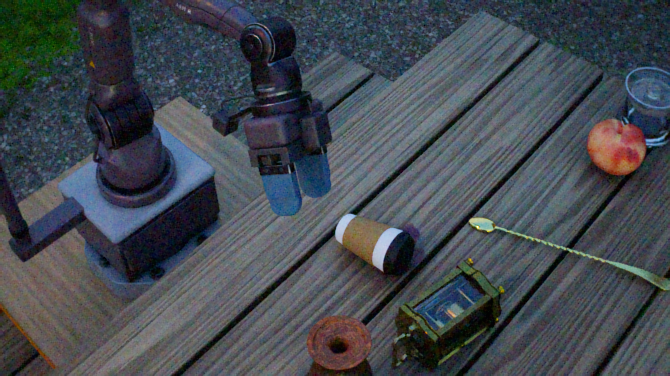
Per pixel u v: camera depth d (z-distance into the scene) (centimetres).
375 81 209.0
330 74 210.8
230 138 182.8
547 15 296.2
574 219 142.5
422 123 157.0
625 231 140.7
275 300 134.1
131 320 132.2
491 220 141.9
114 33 125.7
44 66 286.0
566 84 162.9
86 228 154.0
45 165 257.4
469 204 145.1
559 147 152.7
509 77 164.3
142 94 140.1
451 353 126.0
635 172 148.7
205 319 132.1
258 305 133.6
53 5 307.4
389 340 129.2
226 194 173.2
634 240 139.5
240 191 173.6
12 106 274.3
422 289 134.8
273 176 106.8
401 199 146.1
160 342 129.7
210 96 273.9
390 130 156.1
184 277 137.1
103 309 156.7
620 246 138.8
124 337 130.3
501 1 301.3
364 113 158.9
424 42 287.7
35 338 152.8
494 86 165.2
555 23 293.5
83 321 155.0
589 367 125.1
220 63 283.6
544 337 128.7
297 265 139.4
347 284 135.7
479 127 156.1
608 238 139.9
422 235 141.3
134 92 137.0
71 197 150.1
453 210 144.4
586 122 156.5
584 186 147.0
